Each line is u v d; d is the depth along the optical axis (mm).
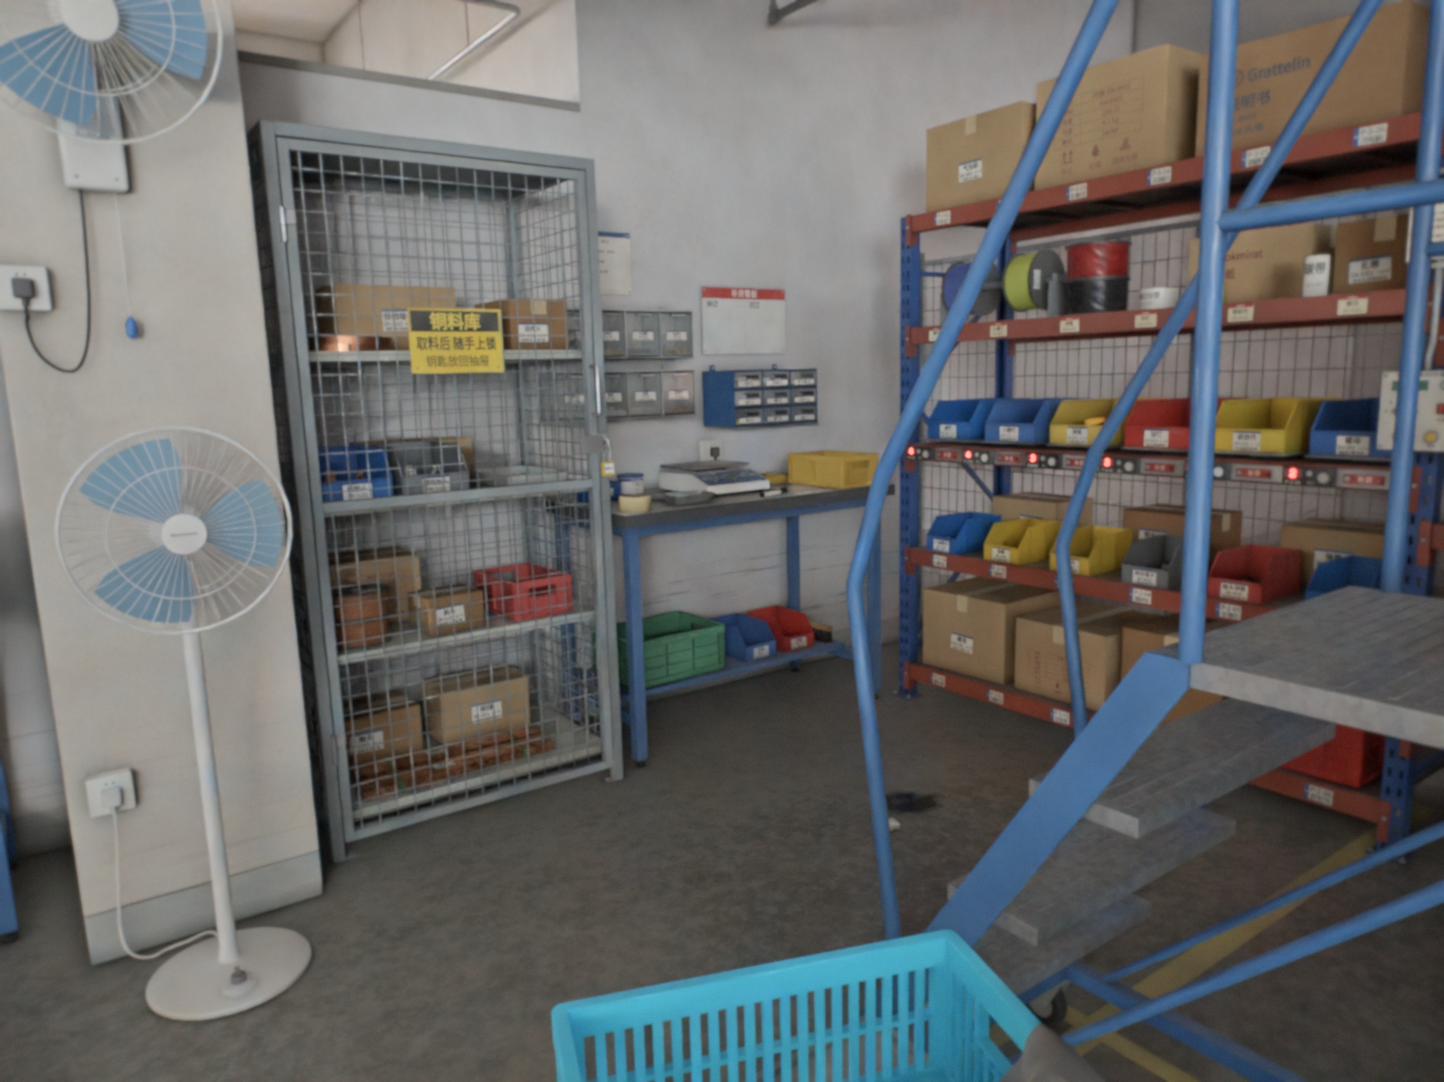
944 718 3628
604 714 3088
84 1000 2078
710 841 2713
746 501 3325
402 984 2102
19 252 1970
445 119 3171
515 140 3315
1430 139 1234
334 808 2628
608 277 3576
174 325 2143
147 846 2235
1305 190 3007
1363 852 2550
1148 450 3120
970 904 1347
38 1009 2051
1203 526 1013
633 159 3582
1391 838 2515
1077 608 3578
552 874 2555
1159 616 3430
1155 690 1083
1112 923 1631
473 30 4066
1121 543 3259
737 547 4075
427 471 3016
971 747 3340
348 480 2596
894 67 4264
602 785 3111
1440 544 2351
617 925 2307
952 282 3525
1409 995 1972
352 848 2732
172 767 2245
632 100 3552
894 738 3442
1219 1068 1782
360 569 2899
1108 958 2124
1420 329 1271
